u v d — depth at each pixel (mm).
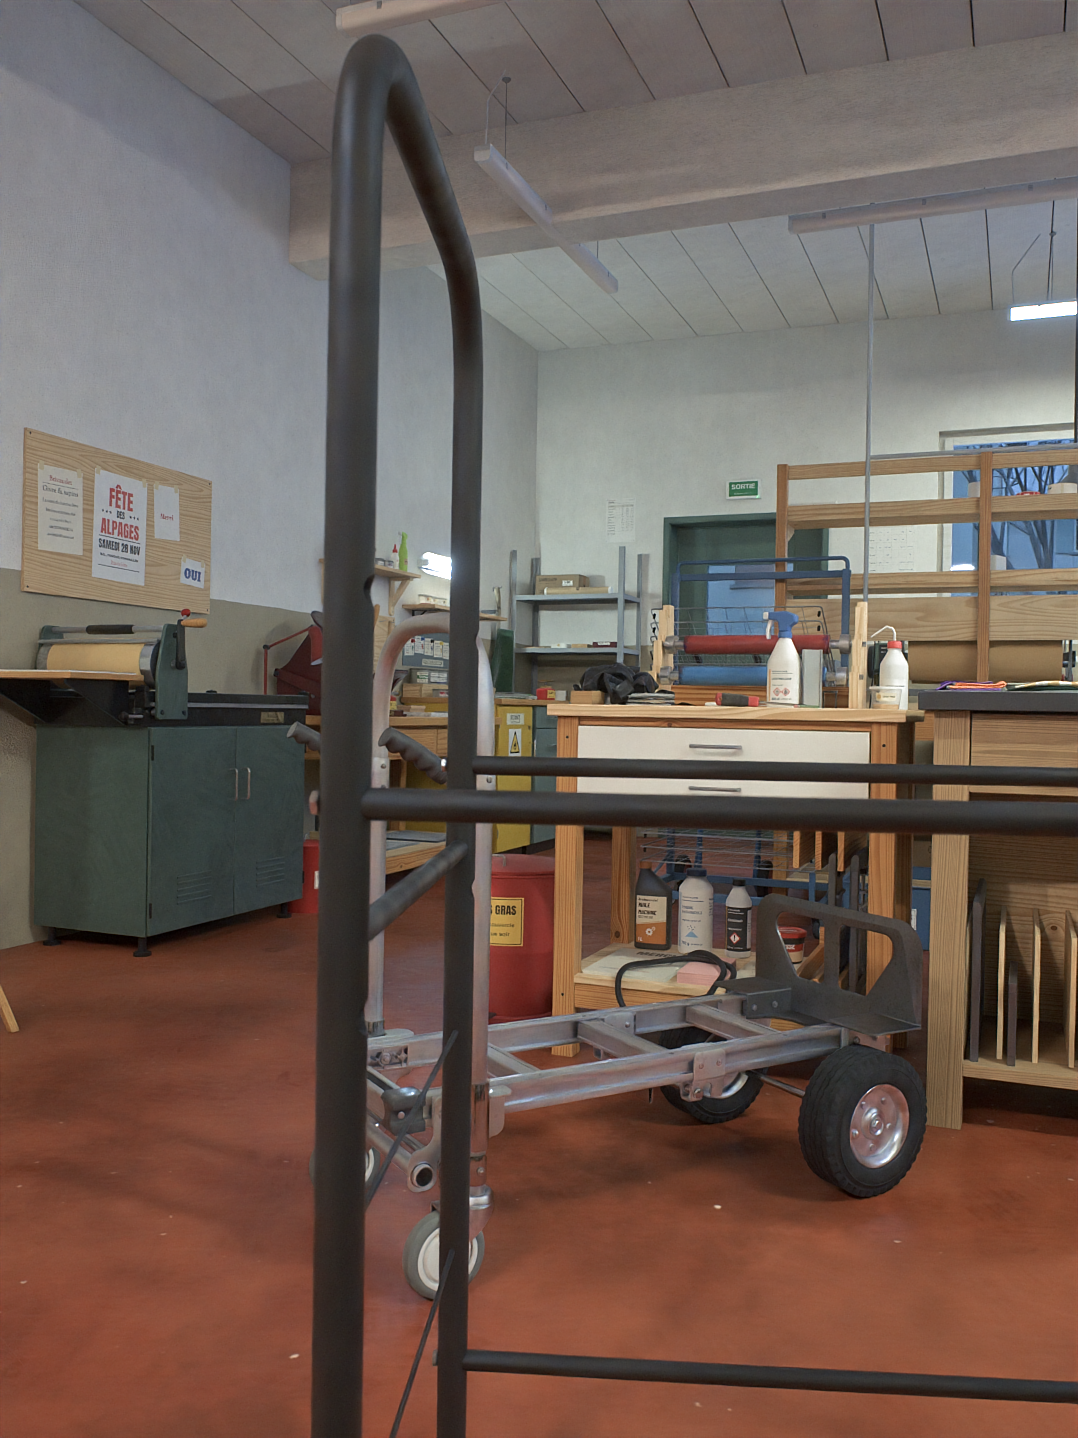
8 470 3961
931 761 7238
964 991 2416
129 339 4484
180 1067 2725
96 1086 2577
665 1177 2134
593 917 4805
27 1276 1717
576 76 4597
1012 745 2369
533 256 6480
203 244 4874
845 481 7436
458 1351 1138
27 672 3606
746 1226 1934
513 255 6488
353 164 654
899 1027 2132
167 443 4696
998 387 7092
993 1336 1598
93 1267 1750
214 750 4162
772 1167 2189
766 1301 1687
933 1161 2230
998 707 2342
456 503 1135
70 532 4205
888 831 643
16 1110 2415
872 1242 1882
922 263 6408
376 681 2014
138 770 3882
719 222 4895
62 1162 2147
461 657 1133
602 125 4850
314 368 5655
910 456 4881
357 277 655
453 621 1136
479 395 1136
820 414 7495
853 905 2650
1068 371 6945
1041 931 2757
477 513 1137
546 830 6935
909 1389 1110
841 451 7445
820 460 7495
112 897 3923
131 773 3893
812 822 643
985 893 2698
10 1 3919
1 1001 2947
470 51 4441
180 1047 2884
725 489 7729
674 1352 1548
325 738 660
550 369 8200
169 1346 1538
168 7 4202
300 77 4666
